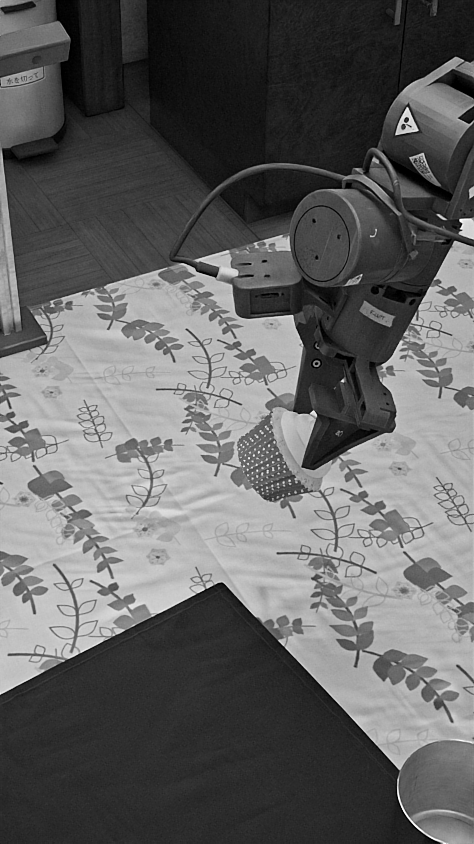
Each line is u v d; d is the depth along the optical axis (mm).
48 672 1083
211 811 989
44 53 1222
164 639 1110
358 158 2884
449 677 1084
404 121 874
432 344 1409
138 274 2792
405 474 1261
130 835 974
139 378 1363
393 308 921
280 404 1335
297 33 2615
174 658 1095
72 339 1410
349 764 1021
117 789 1002
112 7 3138
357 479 1256
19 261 2824
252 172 897
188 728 1044
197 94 2963
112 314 1443
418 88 878
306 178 2848
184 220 2946
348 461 1274
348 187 896
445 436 1302
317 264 869
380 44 2727
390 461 1275
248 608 1137
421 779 962
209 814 987
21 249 2857
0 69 1210
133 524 1210
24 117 3078
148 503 1230
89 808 990
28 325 1408
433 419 1320
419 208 873
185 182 3064
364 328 931
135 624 1123
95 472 1260
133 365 1379
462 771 960
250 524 1211
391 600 1145
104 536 1198
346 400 923
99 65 3214
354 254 845
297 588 1154
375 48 2727
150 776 1011
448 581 1162
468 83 887
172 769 1016
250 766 1019
